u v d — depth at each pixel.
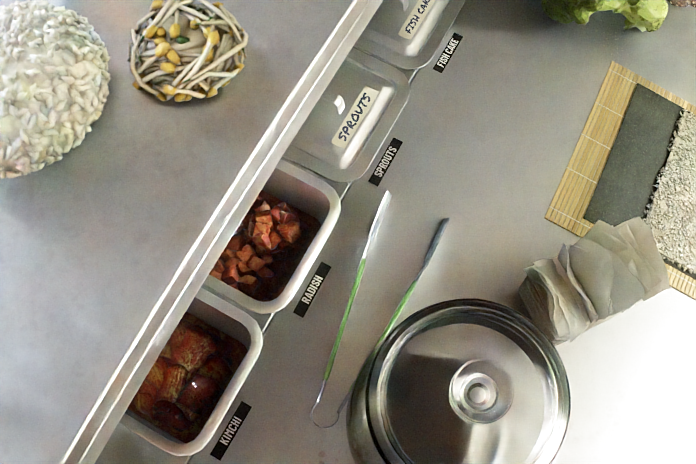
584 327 0.742
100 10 0.394
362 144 0.874
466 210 0.852
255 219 0.877
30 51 0.336
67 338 0.334
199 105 0.376
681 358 0.802
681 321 0.816
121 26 0.391
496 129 0.888
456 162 0.872
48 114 0.335
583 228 0.847
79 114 0.345
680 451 0.766
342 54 0.430
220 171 0.364
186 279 0.362
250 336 0.792
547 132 0.890
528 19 0.945
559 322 0.722
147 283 0.344
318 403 0.764
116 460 0.745
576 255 0.750
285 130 0.398
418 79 0.907
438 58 0.918
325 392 0.778
